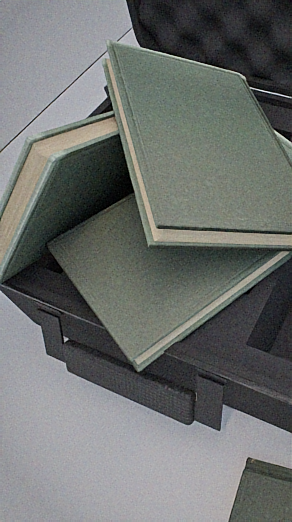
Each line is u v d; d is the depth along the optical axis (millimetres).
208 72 410
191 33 458
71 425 387
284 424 351
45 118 624
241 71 475
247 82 470
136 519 345
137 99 329
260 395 313
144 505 350
